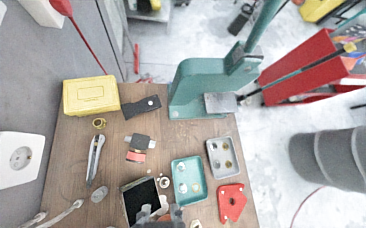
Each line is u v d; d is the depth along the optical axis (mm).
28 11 279
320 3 2342
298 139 1565
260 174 1427
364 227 1499
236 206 372
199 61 253
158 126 409
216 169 402
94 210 314
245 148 1484
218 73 251
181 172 378
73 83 338
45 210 296
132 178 351
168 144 398
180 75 258
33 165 236
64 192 313
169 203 352
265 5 147
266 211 1319
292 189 1453
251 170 1419
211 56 1801
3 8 183
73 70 444
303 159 1430
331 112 1971
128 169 356
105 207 320
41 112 310
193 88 302
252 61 216
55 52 361
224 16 2128
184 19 1910
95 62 627
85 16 539
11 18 247
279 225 1305
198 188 374
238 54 225
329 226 1413
